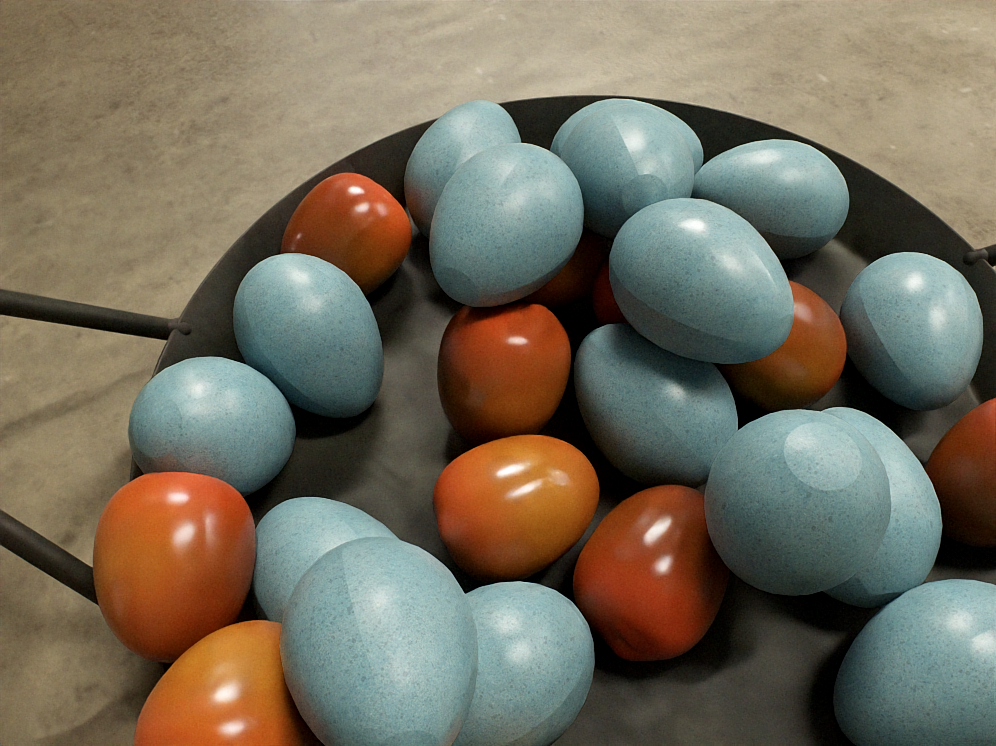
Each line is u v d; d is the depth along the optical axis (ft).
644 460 1.126
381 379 1.276
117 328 1.218
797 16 1.854
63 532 1.226
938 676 0.915
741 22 1.844
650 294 1.056
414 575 0.830
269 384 1.159
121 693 1.100
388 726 0.742
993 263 1.323
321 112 1.710
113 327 1.212
